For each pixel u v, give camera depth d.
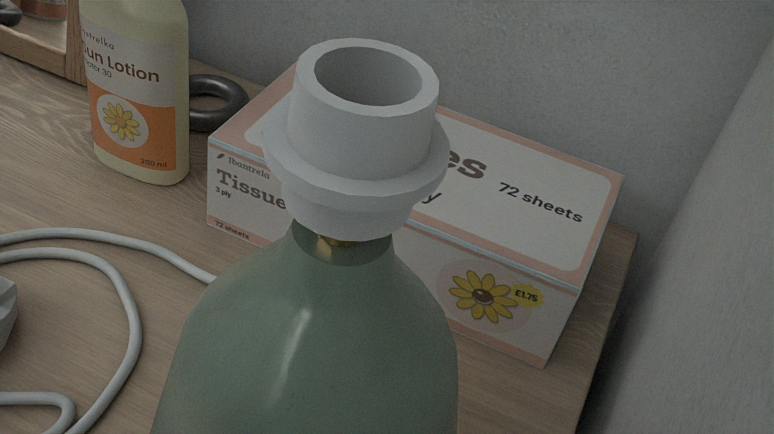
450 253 0.445
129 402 0.411
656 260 0.572
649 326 0.468
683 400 0.301
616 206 0.594
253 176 0.471
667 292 0.456
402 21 0.574
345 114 0.207
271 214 0.484
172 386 0.293
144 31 0.455
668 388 0.338
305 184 0.217
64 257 0.470
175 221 0.511
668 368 0.356
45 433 0.384
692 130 0.536
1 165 0.523
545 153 0.510
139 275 0.474
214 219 0.508
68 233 0.482
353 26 0.593
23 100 0.575
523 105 0.575
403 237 0.452
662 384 0.354
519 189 0.478
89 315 0.447
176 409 0.288
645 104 0.538
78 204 0.508
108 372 0.422
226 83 0.605
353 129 0.209
